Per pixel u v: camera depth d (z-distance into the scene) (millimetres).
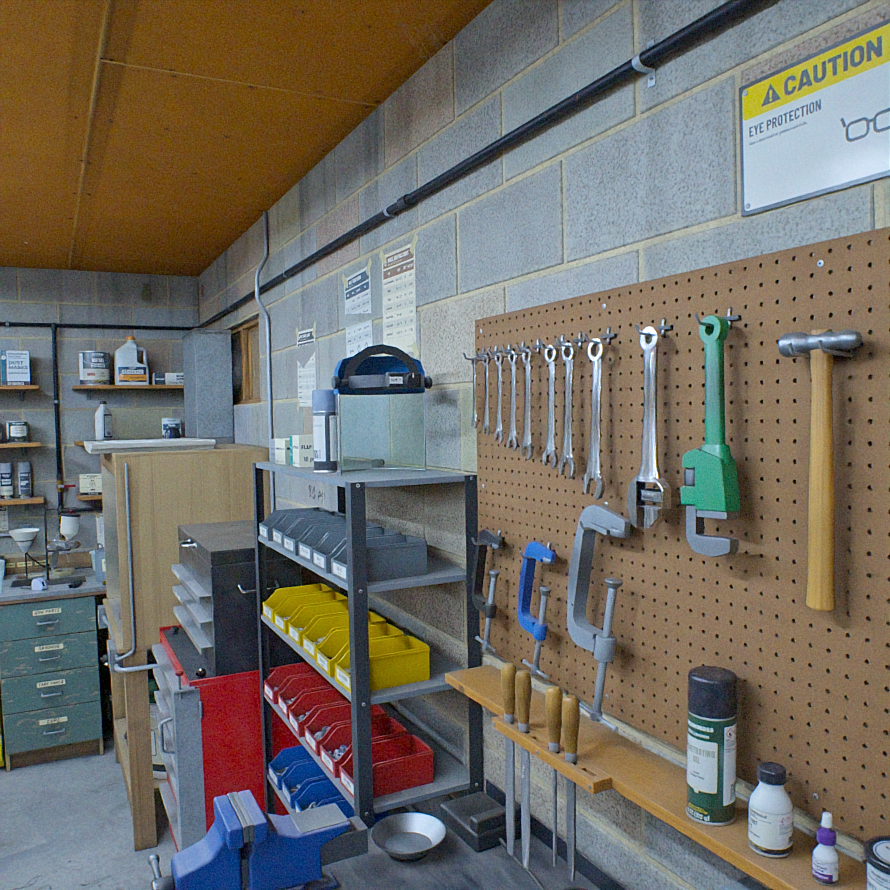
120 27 1648
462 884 1376
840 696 907
